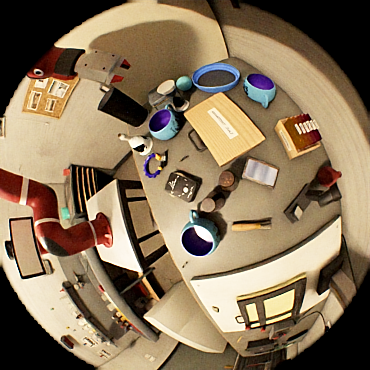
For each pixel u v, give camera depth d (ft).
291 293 0.531
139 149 1.223
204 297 0.989
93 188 4.477
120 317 2.827
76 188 3.759
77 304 1.714
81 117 2.091
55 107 1.062
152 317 2.148
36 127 0.895
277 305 0.573
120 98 0.863
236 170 0.951
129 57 0.589
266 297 0.633
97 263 2.842
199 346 1.485
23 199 0.339
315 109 0.393
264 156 0.843
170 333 1.967
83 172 4.363
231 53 0.775
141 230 5.356
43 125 1.112
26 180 0.393
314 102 0.350
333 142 0.365
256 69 0.715
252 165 0.864
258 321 0.610
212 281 0.958
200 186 1.086
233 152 0.821
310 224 0.639
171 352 1.483
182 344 2.145
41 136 1.297
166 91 0.797
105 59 0.298
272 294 0.612
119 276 4.636
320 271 0.418
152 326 3.670
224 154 0.850
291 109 0.651
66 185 3.777
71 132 2.260
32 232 0.453
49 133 1.527
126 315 2.273
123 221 1.419
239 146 0.799
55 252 0.607
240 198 0.943
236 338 0.776
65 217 3.299
